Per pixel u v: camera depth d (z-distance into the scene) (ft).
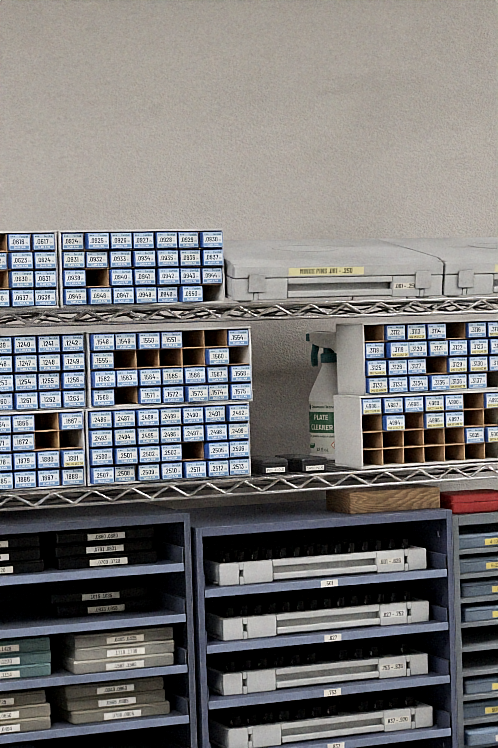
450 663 11.801
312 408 12.483
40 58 12.794
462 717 12.041
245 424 11.239
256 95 13.389
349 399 11.672
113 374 10.914
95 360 10.897
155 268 11.259
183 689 11.332
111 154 12.991
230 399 11.243
